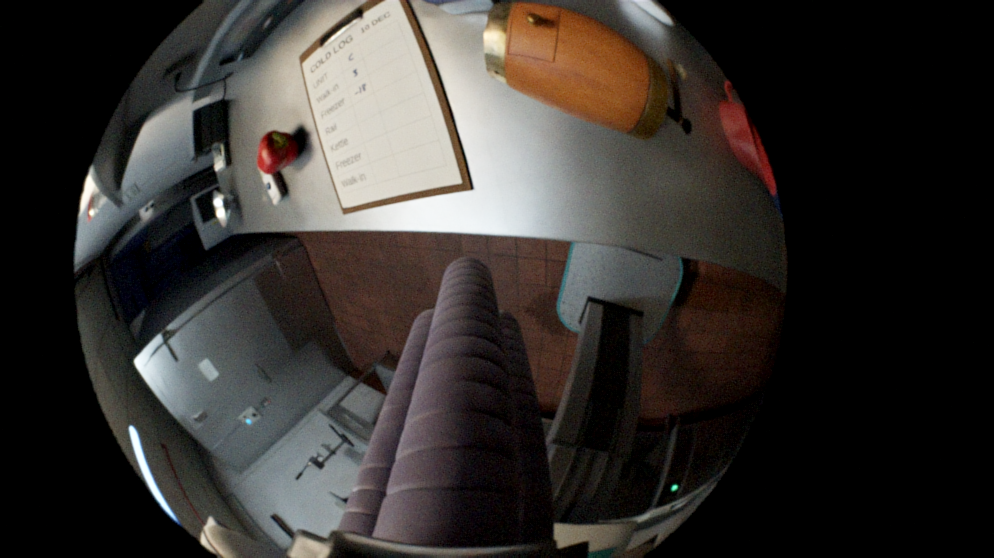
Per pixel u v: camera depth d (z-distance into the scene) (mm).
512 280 1384
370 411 2599
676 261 623
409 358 75
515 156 236
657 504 386
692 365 868
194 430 1314
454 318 55
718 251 135
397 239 1693
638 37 78
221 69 428
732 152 64
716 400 690
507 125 223
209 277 2085
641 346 665
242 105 446
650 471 876
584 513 280
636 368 599
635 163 170
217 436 1555
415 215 341
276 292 2201
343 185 378
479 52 190
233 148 566
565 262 1167
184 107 497
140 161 503
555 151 212
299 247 2391
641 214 189
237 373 1841
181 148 929
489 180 265
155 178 973
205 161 1692
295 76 318
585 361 670
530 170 236
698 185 130
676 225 167
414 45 210
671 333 934
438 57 213
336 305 2624
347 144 334
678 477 457
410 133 278
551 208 243
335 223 441
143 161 545
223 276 1961
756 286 350
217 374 1653
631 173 177
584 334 763
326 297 2669
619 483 820
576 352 788
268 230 628
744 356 448
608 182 196
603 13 82
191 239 5318
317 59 275
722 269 603
